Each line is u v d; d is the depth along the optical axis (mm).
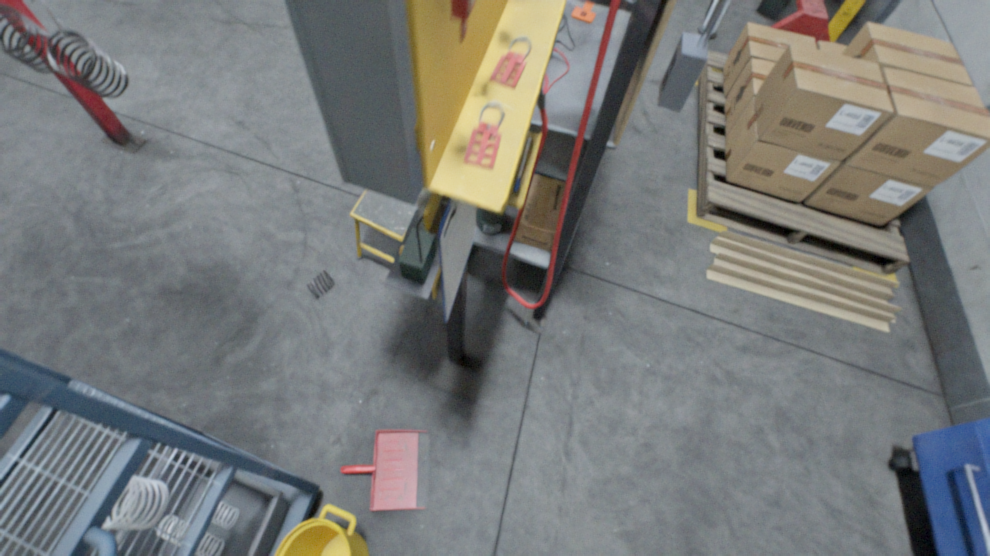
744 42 2277
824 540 1455
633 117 2454
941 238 1896
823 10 2344
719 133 2421
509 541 1412
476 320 1793
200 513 807
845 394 1709
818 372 1749
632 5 756
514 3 719
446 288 775
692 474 1538
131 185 2055
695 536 1444
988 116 1607
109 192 2029
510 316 1809
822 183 1930
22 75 2393
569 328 1795
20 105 2280
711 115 2308
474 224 928
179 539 782
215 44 2604
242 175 2116
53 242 1883
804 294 1894
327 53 536
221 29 2679
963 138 1583
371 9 467
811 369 1754
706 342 1792
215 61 2527
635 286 1908
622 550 1414
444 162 537
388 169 677
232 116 2312
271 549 1266
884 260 1990
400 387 1643
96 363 1635
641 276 1935
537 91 587
